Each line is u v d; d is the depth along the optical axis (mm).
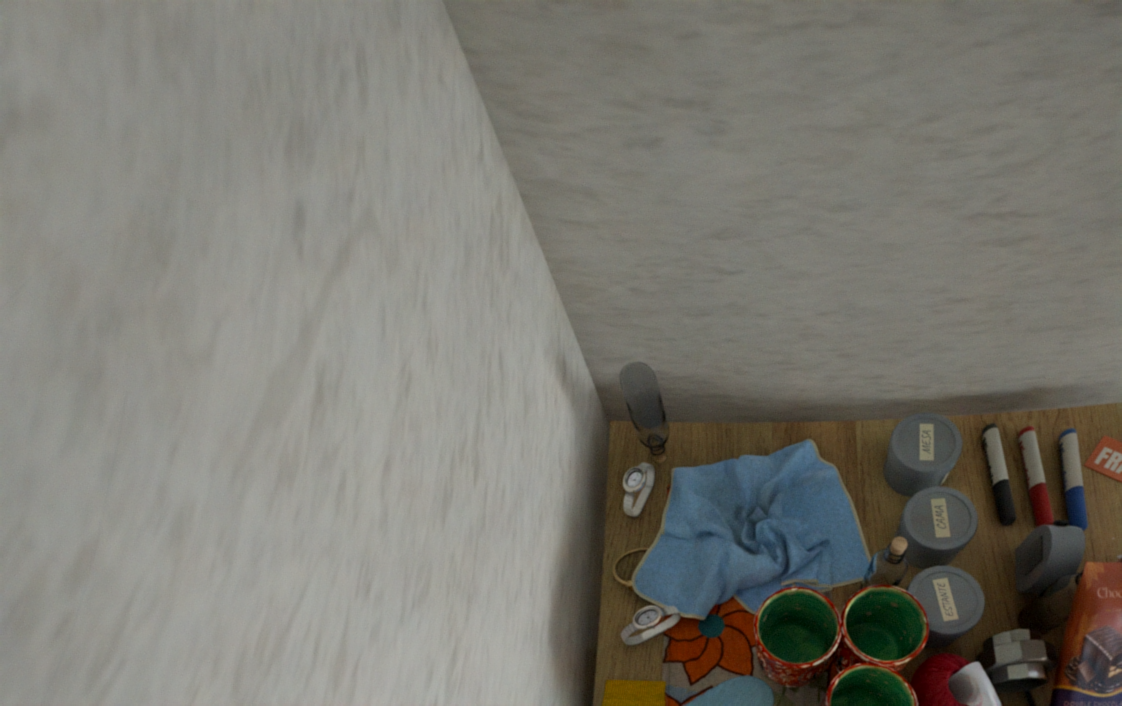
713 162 440
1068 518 570
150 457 181
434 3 374
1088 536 569
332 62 279
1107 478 592
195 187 208
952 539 518
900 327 563
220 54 227
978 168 455
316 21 275
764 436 603
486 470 362
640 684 504
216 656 191
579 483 543
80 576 164
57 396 165
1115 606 433
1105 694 459
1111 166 467
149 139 198
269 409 217
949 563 556
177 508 185
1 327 159
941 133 435
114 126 190
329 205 261
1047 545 497
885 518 573
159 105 203
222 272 210
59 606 160
